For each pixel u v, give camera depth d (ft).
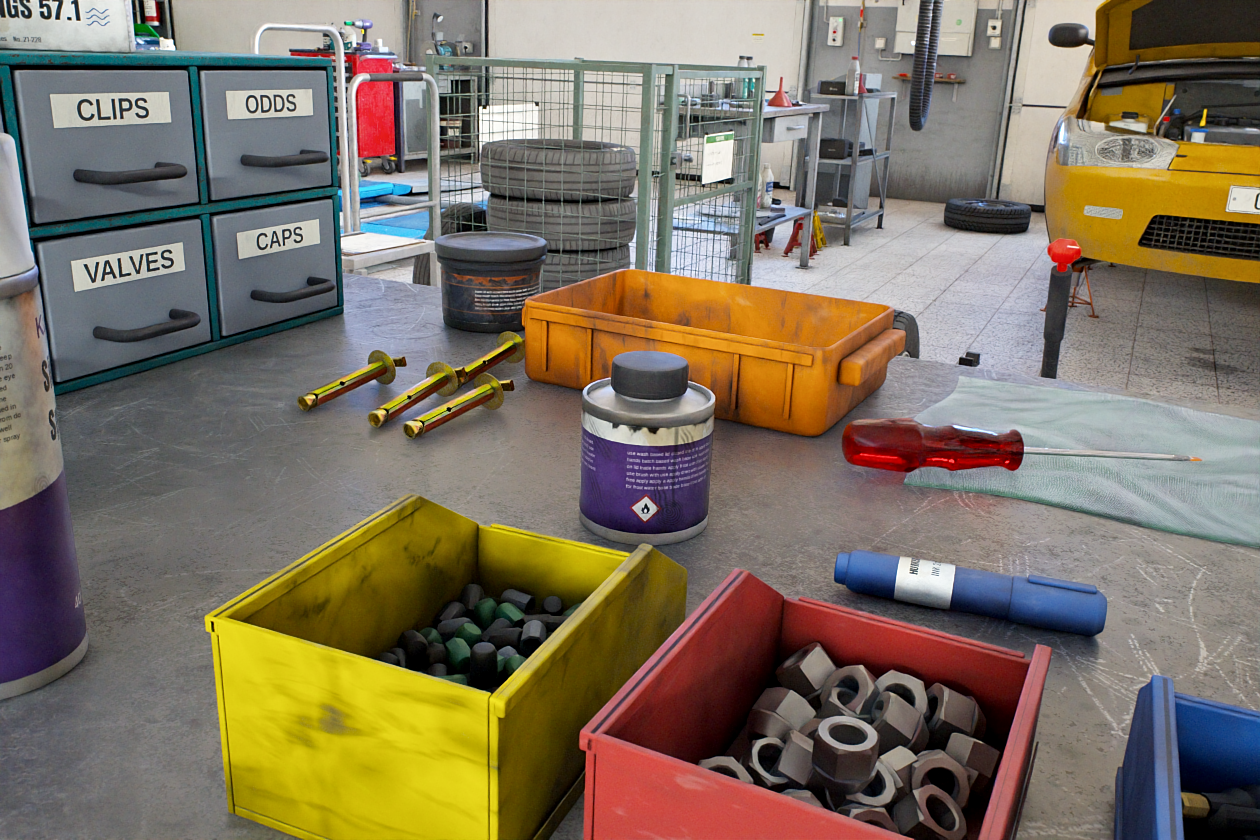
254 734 1.157
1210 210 12.248
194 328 2.889
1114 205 12.932
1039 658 1.117
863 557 1.736
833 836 0.875
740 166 19.434
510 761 1.059
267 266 3.091
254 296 3.045
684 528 1.919
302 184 3.161
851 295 17.341
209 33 38.371
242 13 37.496
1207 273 12.594
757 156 15.123
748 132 15.775
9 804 1.212
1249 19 13.145
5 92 2.319
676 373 1.878
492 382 2.548
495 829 1.057
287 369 2.837
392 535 1.419
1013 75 27.401
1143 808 1.038
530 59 14.704
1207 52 13.828
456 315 3.268
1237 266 12.348
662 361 1.917
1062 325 6.096
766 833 0.904
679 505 1.898
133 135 2.616
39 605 1.399
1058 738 1.405
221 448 2.278
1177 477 2.317
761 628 1.379
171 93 2.695
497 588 1.649
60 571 1.425
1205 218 12.305
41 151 2.409
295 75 3.062
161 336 2.795
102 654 1.510
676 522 1.906
